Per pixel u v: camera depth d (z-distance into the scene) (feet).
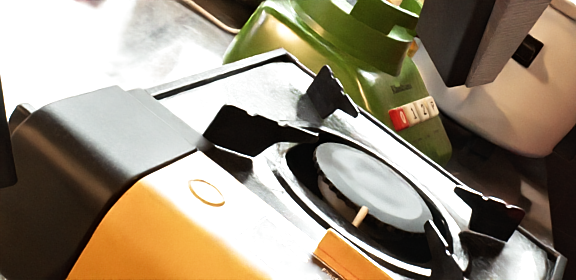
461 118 3.643
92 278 1.520
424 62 3.704
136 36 2.918
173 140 1.722
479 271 2.088
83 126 1.590
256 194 1.830
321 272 1.603
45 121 1.562
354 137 2.370
